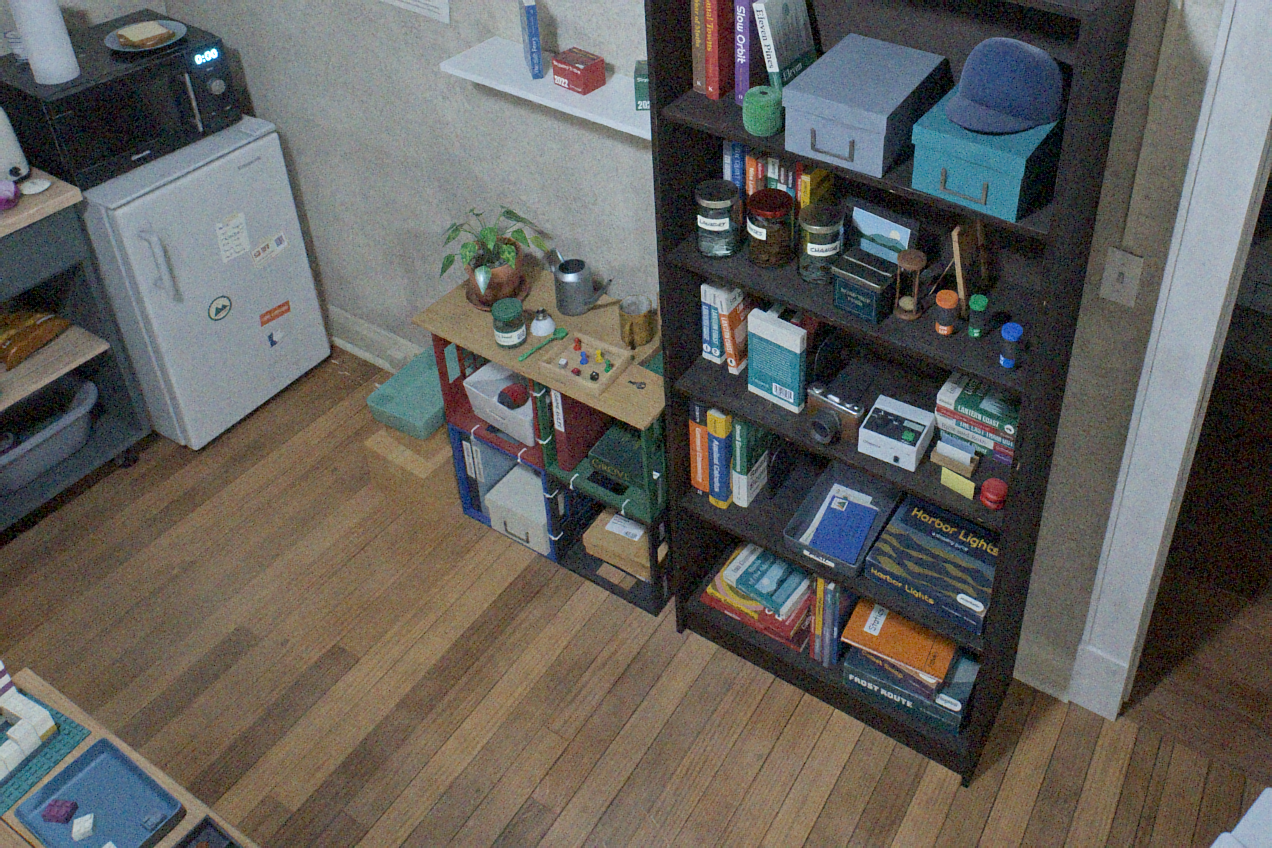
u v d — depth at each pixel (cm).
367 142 305.1
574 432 265.6
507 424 275.0
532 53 239.9
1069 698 259.8
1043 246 207.2
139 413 298.1
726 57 203.2
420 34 274.8
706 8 196.5
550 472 268.8
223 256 299.6
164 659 257.3
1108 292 209.5
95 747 162.4
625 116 230.5
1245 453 333.7
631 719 250.5
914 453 211.4
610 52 246.1
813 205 209.4
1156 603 285.1
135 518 291.6
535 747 243.7
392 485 297.3
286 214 315.5
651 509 256.0
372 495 302.4
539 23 253.0
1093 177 185.6
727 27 200.8
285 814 228.7
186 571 278.2
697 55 203.1
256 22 306.2
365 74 292.5
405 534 291.7
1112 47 170.8
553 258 287.3
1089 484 232.6
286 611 269.9
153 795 158.8
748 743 247.1
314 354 338.3
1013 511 199.8
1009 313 205.5
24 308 286.9
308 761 238.5
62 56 264.6
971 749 234.0
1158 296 205.3
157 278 283.1
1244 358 371.9
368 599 274.0
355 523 293.9
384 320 340.6
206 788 232.4
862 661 248.4
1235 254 192.2
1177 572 294.0
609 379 246.1
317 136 315.6
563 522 285.2
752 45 198.0
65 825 154.7
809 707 255.3
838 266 200.0
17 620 264.0
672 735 247.8
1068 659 256.5
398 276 326.3
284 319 324.2
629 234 269.0
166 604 269.8
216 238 296.2
